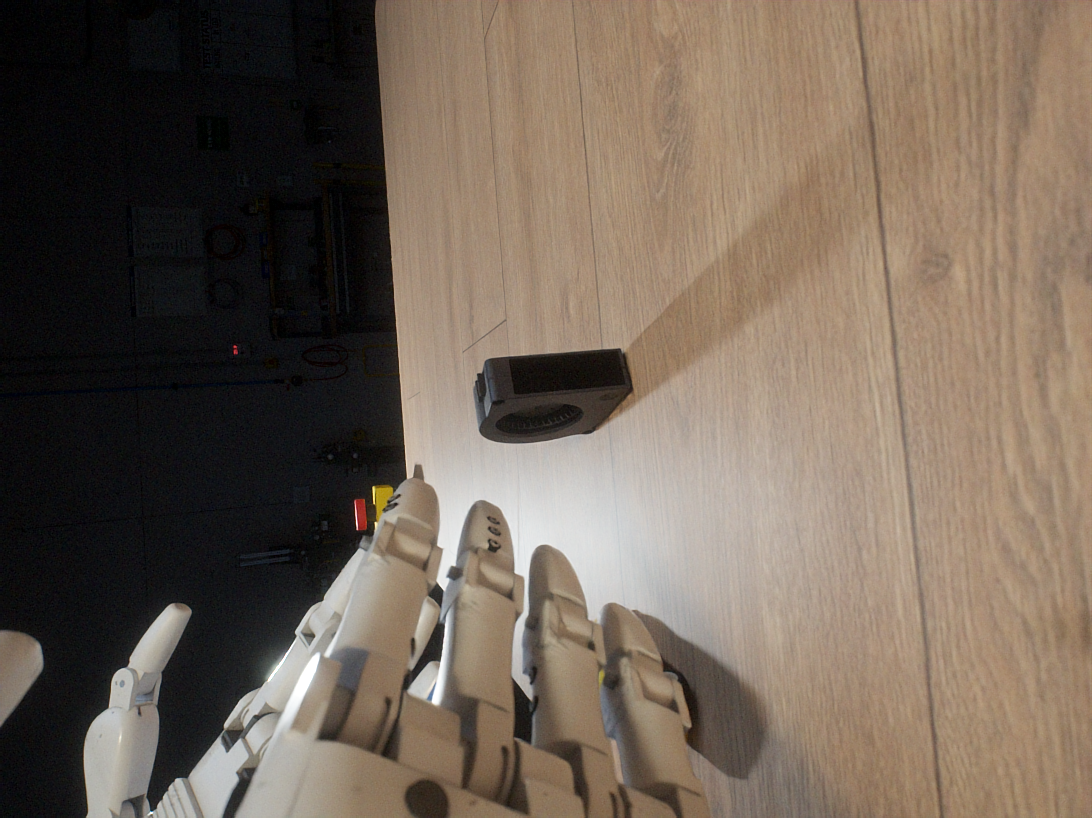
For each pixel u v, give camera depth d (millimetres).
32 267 5288
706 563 198
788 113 152
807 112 146
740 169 170
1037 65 99
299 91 6023
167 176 5638
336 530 5805
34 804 4996
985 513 112
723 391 184
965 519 115
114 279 5455
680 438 209
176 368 5538
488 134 412
